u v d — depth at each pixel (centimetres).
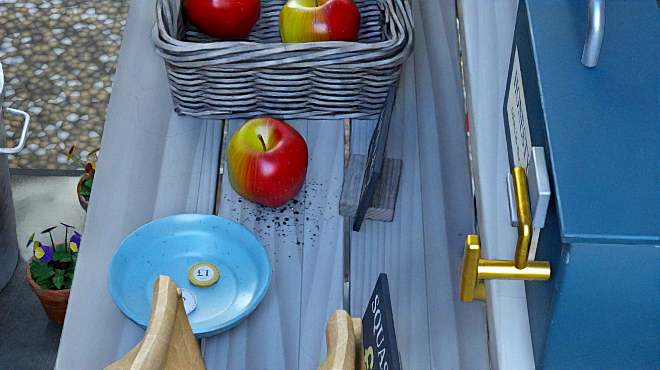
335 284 95.9
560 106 55.5
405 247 98.7
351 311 94.1
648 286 52.2
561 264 51.6
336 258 97.7
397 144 107.1
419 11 120.3
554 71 57.2
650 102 55.8
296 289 95.4
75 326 92.4
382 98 107.2
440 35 117.7
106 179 103.3
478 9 75.8
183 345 68.3
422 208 101.8
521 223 51.8
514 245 62.3
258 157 97.2
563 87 56.4
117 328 92.4
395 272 96.9
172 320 67.3
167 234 97.1
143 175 103.7
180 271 95.8
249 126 99.1
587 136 54.2
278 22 116.4
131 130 107.5
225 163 105.0
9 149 189.8
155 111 109.3
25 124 194.1
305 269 96.9
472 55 72.7
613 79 56.9
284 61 102.4
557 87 56.4
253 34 115.6
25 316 205.2
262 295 91.7
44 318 205.0
